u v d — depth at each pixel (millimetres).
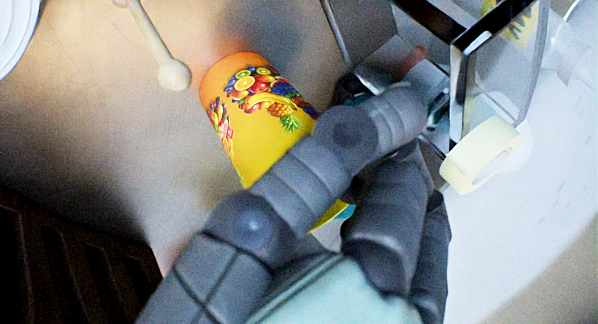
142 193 326
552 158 430
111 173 289
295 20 281
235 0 241
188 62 256
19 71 179
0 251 201
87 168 270
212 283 88
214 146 334
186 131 302
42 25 170
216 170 361
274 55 295
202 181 361
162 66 129
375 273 91
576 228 402
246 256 94
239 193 105
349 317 83
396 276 92
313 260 97
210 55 262
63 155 248
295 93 253
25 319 182
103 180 289
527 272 468
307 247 551
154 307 88
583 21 359
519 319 475
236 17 251
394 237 100
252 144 224
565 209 418
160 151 302
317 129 113
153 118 274
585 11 356
